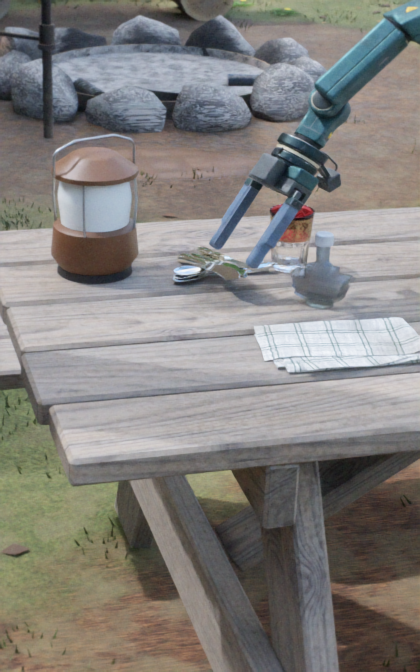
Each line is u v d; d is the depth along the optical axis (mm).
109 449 1570
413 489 2907
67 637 2415
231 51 6087
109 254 1978
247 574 2606
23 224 4238
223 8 6922
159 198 4498
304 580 1679
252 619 1853
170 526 2138
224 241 1929
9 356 2460
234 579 1934
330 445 1624
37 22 6757
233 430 1621
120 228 1987
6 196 4463
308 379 1755
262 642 1809
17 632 2423
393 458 2054
